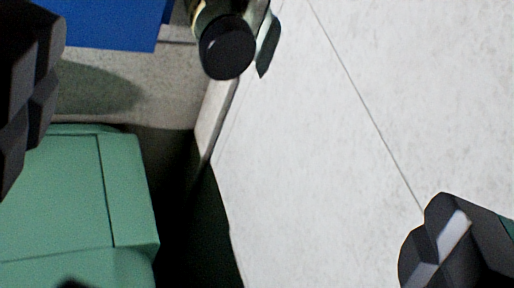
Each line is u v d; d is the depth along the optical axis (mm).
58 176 533
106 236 518
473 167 303
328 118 437
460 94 310
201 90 654
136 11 451
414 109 345
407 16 349
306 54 465
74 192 531
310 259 469
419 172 343
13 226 476
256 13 524
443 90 322
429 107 333
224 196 649
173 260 856
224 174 647
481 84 296
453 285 67
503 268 63
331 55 430
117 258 510
